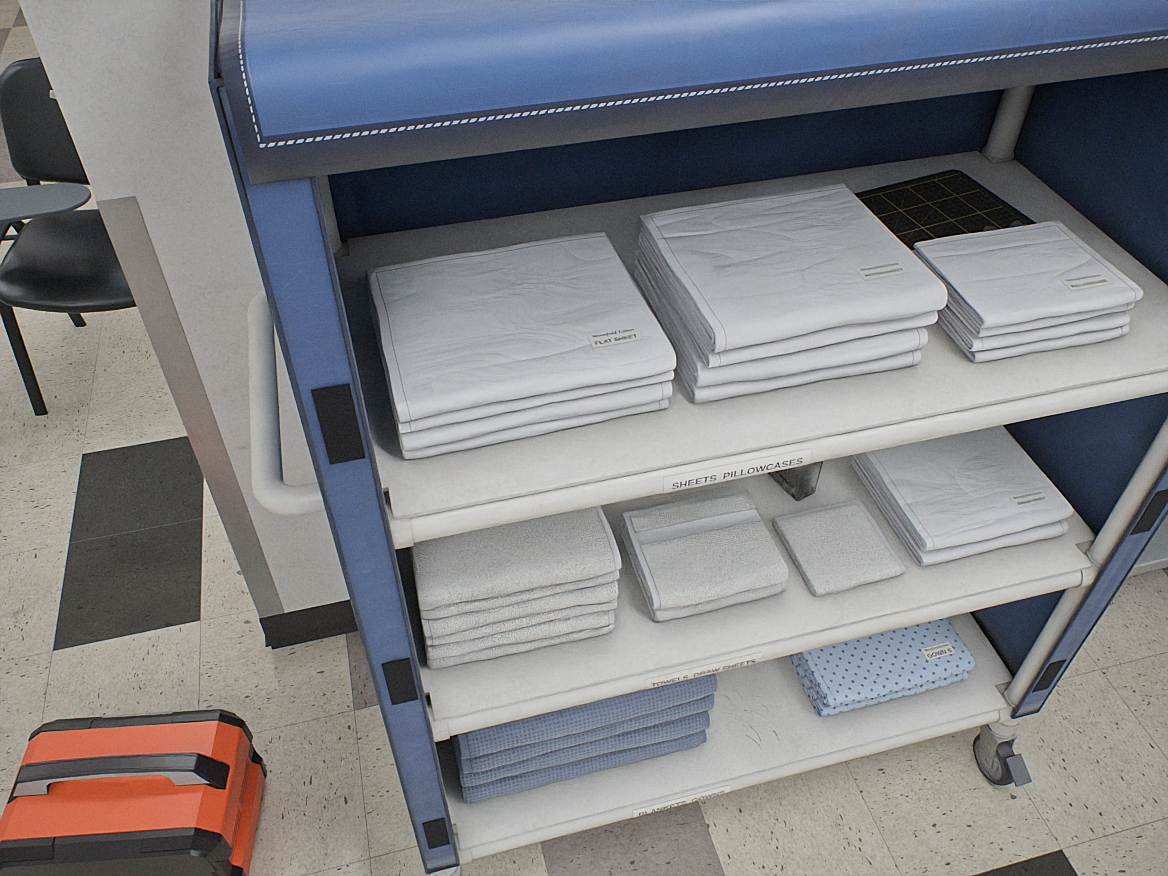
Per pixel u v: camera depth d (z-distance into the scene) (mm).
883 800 1809
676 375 1115
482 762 1469
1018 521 1412
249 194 675
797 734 1653
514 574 1190
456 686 1271
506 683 1274
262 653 2041
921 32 713
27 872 1518
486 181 1333
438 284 1104
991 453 1514
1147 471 1291
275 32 639
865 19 697
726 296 1045
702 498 1424
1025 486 1460
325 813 1792
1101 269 1146
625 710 1480
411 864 1724
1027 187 1422
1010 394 1091
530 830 1534
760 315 1020
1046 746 1888
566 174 1361
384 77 634
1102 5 738
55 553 2236
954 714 1680
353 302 1217
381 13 670
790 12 684
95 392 2641
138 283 1406
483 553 1212
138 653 2041
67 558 2225
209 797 1568
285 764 1861
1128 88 1267
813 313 1026
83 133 1244
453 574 1189
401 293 1092
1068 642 1541
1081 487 1487
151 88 1229
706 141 1383
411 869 1718
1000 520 1412
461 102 658
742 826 1774
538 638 1284
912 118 1447
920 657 1695
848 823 1778
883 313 1045
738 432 1046
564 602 1240
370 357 1138
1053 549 1437
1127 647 2052
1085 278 1131
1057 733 1908
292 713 1940
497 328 1046
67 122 1230
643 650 1311
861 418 1062
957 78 752
